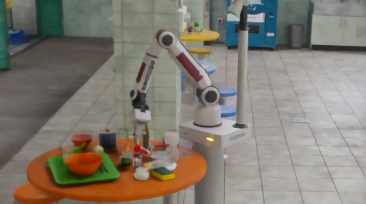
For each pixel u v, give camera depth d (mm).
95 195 2964
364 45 11957
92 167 3140
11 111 6928
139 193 3014
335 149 6258
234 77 9209
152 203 4679
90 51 10561
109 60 9919
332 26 11799
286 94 8370
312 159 5936
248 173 5494
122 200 2978
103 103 7450
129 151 3580
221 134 3522
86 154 3269
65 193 2975
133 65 4380
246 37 3534
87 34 11870
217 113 3652
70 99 7544
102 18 11813
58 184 3067
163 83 4434
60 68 9167
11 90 7804
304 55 11283
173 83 4441
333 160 5940
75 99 7556
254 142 6335
